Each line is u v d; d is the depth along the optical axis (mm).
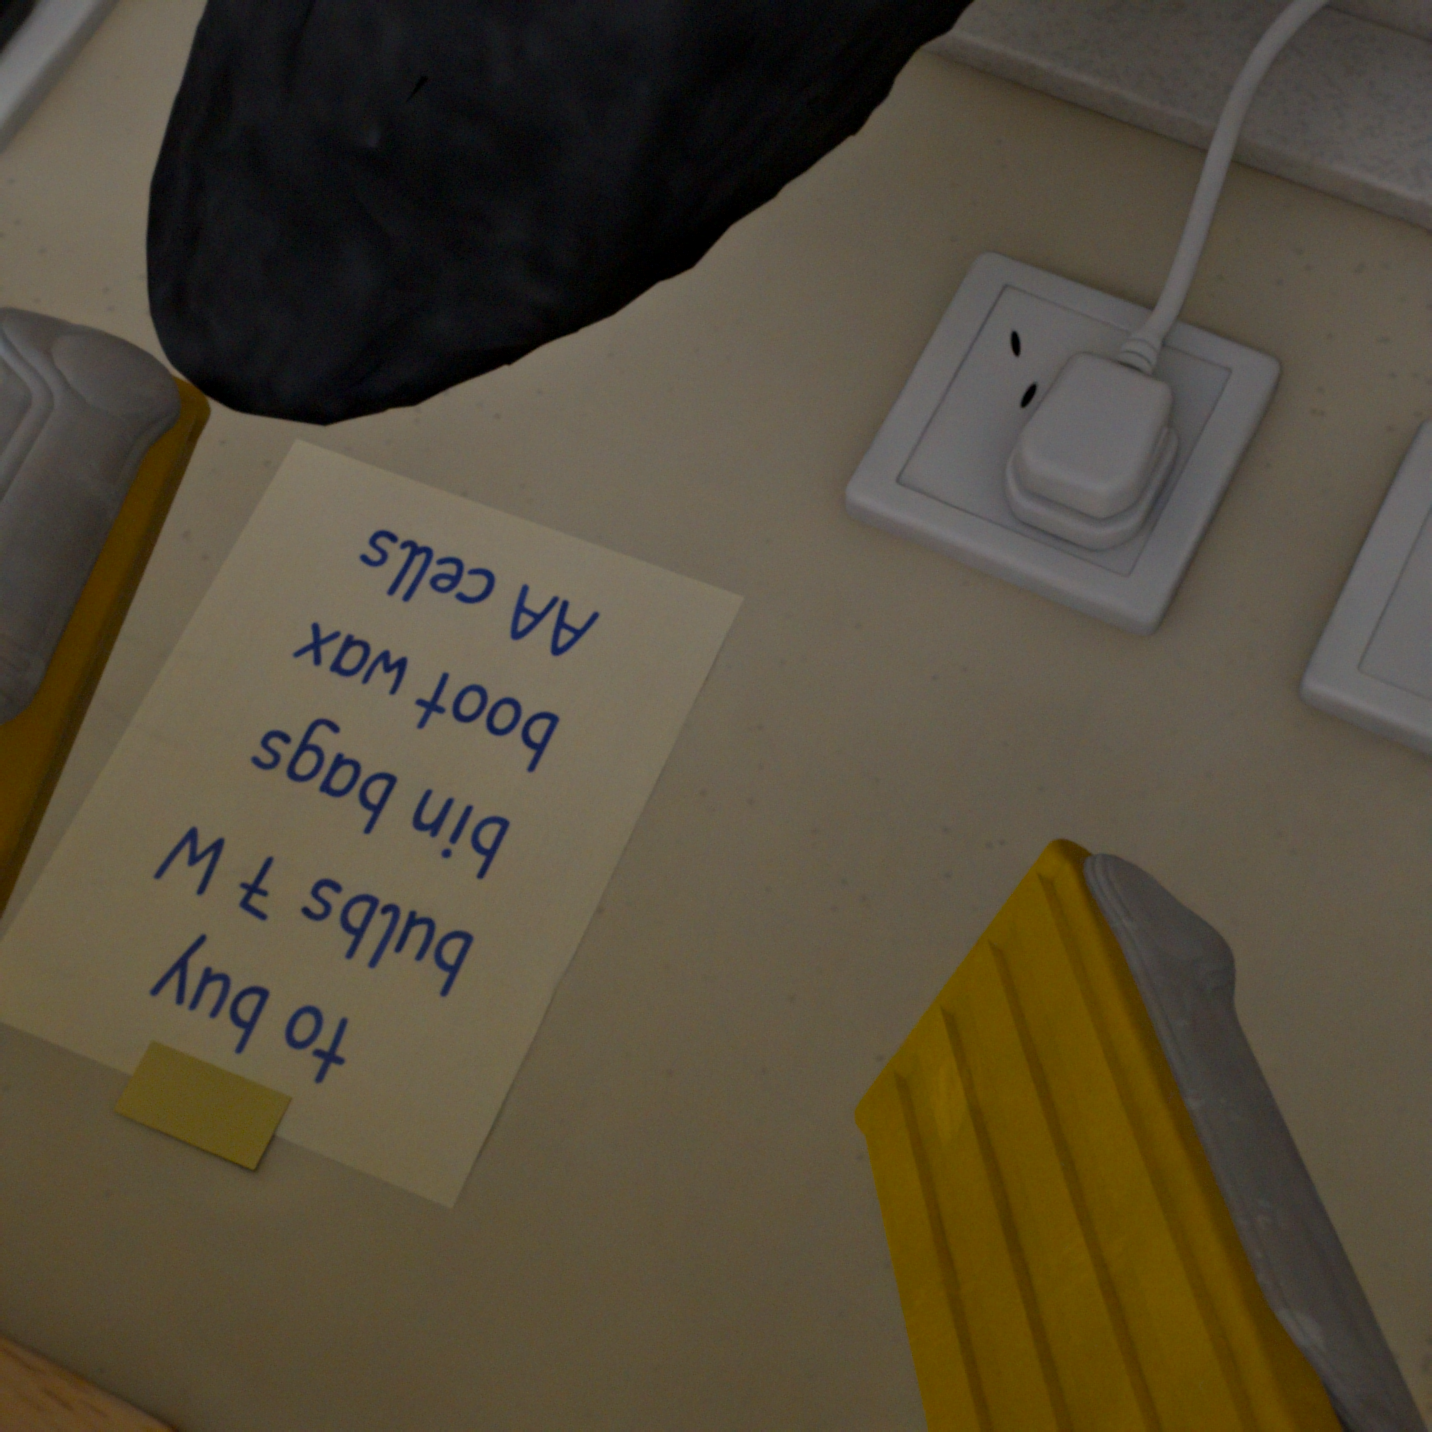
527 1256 558
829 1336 546
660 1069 575
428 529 641
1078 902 155
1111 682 613
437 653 625
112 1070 582
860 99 325
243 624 632
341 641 628
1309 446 640
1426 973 576
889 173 685
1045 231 674
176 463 136
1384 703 597
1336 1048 569
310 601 634
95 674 116
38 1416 530
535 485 647
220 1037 583
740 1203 560
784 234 678
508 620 628
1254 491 635
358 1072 578
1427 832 591
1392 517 619
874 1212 558
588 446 651
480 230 305
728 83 297
